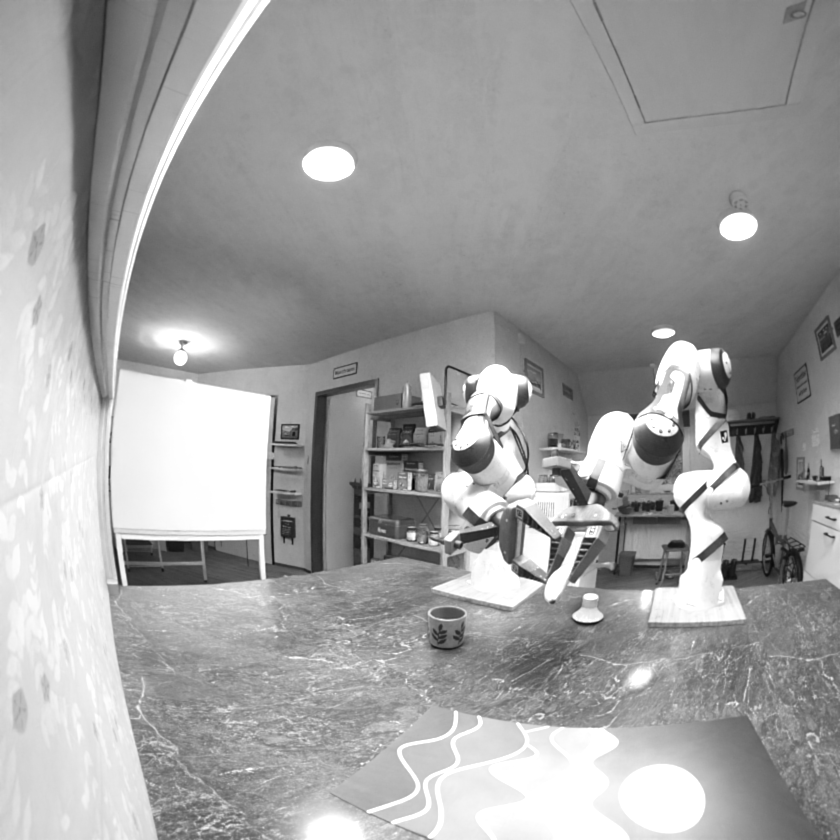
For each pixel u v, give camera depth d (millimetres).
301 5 344
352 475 4125
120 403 1270
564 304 2327
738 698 264
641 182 1016
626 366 3619
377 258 1867
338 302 2434
